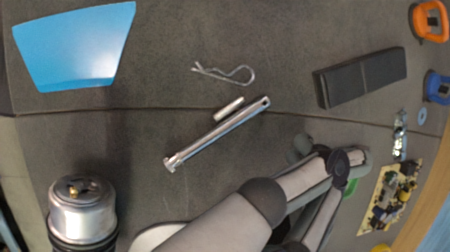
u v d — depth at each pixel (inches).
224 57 7.91
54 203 7.84
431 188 8.98
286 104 8.51
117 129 9.54
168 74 8.37
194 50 7.88
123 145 9.87
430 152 8.41
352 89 7.13
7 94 29.95
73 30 7.59
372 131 8.52
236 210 2.89
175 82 8.50
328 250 12.53
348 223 11.36
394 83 7.15
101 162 10.32
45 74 8.44
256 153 9.64
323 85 7.27
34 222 55.84
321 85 7.34
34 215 54.58
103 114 9.26
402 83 7.02
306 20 6.77
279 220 2.87
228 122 8.52
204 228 2.89
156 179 10.55
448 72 5.69
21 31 7.53
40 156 10.38
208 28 7.44
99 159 10.25
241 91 8.46
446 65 5.55
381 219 9.75
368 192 10.21
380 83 6.70
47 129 9.70
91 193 8.45
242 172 10.12
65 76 8.47
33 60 8.15
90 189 8.77
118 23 7.45
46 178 10.96
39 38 7.71
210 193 10.74
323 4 6.28
